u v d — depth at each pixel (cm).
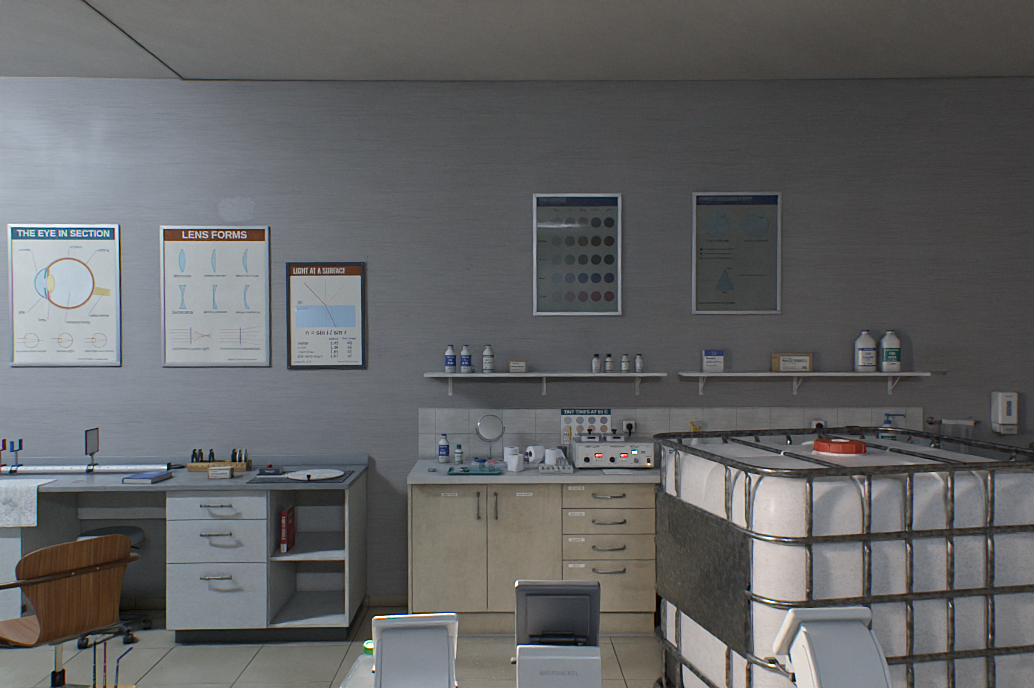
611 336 510.4
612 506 453.9
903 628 295.0
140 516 504.4
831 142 509.5
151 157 506.6
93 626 339.3
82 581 333.2
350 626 467.5
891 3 393.9
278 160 507.2
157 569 510.7
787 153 509.4
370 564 511.6
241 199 507.4
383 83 506.9
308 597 494.8
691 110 508.5
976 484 303.9
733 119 508.8
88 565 334.3
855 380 512.0
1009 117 510.0
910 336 511.8
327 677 408.2
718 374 491.2
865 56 468.6
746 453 341.3
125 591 510.7
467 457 509.8
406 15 403.6
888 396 512.3
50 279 506.7
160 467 481.2
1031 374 512.7
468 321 509.6
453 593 454.0
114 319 507.4
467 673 411.7
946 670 299.2
